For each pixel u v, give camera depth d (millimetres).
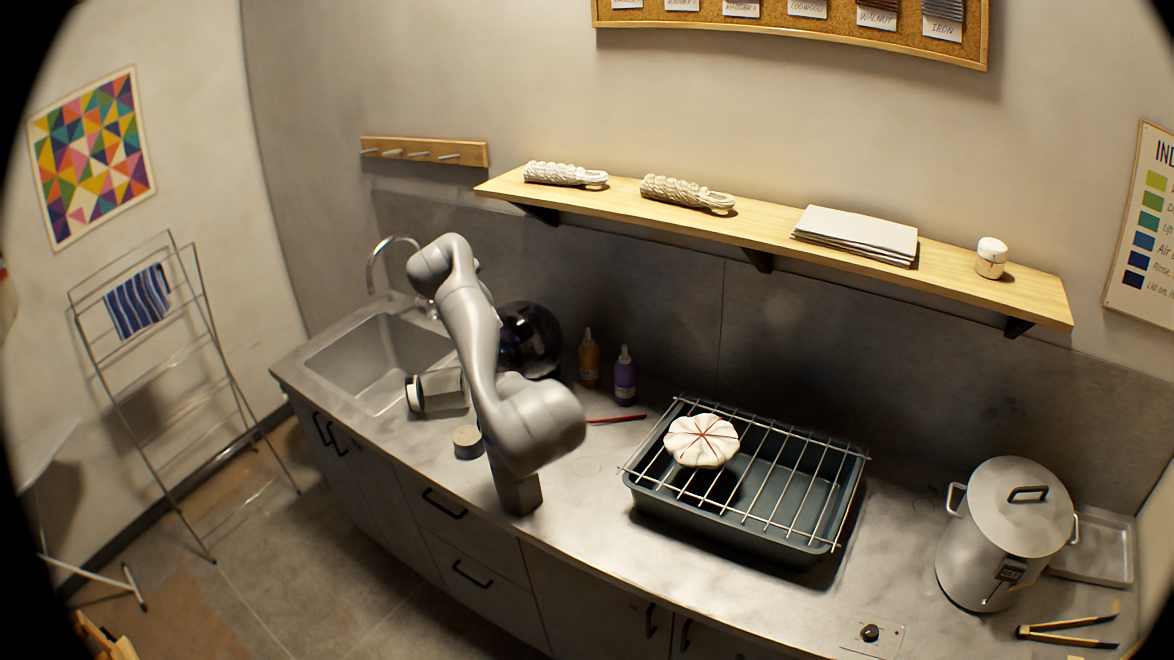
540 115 1375
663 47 1125
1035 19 680
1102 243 780
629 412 1466
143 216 1810
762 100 1073
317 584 1909
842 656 834
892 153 978
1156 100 578
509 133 1453
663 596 998
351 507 1963
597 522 1166
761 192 1173
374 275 2137
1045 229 852
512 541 1274
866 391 1242
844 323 1199
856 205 1070
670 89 1166
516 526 1159
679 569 1051
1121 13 549
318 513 2242
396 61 1544
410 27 1452
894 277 895
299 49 1780
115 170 1610
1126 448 873
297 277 2587
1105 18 580
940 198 962
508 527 1175
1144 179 660
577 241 1498
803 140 1068
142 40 1514
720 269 1310
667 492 1225
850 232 971
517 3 1244
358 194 1955
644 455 1183
